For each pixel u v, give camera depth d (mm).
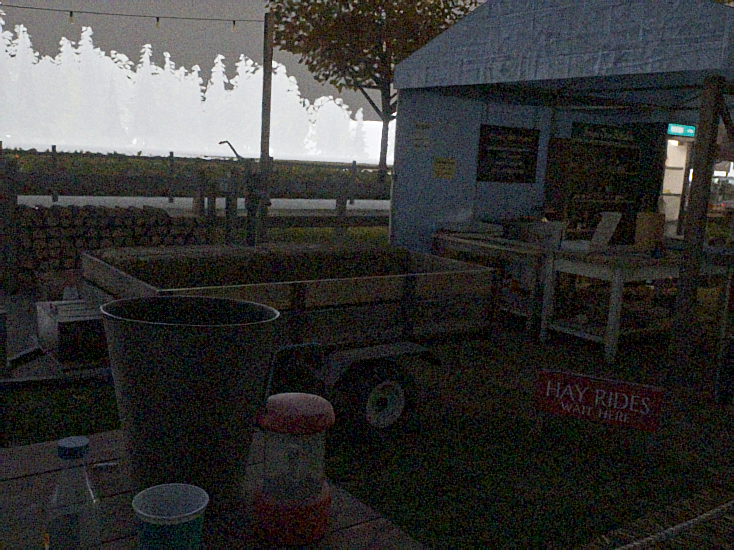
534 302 5841
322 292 3446
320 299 3446
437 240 6734
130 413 1073
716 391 4576
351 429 3518
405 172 7268
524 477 3321
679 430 4037
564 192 8181
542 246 6294
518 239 7723
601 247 5691
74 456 834
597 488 3242
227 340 1040
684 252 4793
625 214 9024
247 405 1095
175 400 1045
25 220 6532
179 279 3736
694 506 2387
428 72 6626
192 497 948
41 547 987
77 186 7176
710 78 4596
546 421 3915
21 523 1045
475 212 7916
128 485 1180
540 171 8411
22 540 1001
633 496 3197
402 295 3736
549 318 5810
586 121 8738
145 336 1030
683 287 4811
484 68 6061
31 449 1294
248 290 3215
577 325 5675
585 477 3367
